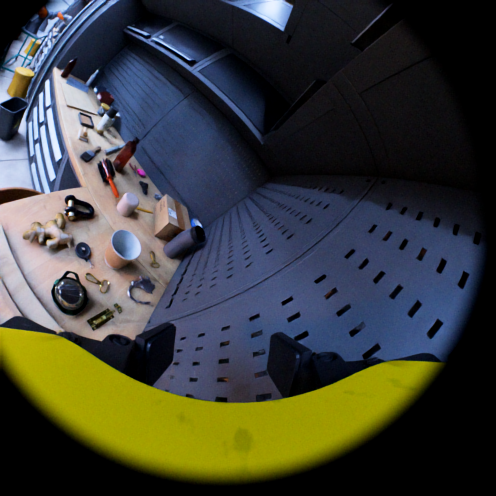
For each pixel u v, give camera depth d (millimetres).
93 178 421
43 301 82
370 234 106
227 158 903
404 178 84
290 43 229
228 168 920
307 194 318
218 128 782
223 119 764
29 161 367
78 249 240
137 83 685
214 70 516
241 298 194
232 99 565
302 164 416
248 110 577
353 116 124
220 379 122
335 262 126
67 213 235
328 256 142
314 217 228
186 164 851
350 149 181
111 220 421
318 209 236
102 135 598
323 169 319
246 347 110
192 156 836
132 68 631
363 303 64
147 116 769
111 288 276
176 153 910
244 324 144
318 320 88
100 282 252
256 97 553
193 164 849
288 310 123
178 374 103
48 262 140
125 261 296
